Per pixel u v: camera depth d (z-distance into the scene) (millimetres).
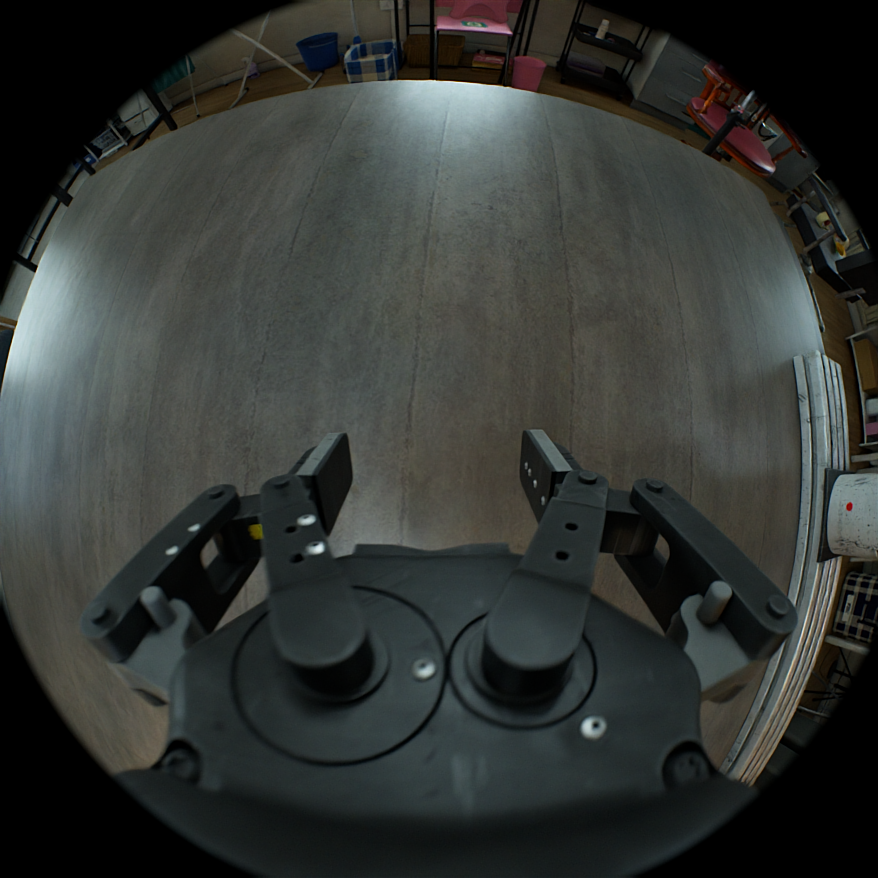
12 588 201
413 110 276
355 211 259
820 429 228
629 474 248
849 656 923
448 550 66
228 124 271
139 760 195
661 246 269
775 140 881
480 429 247
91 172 1082
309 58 1095
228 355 245
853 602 921
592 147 279
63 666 200
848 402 1175
